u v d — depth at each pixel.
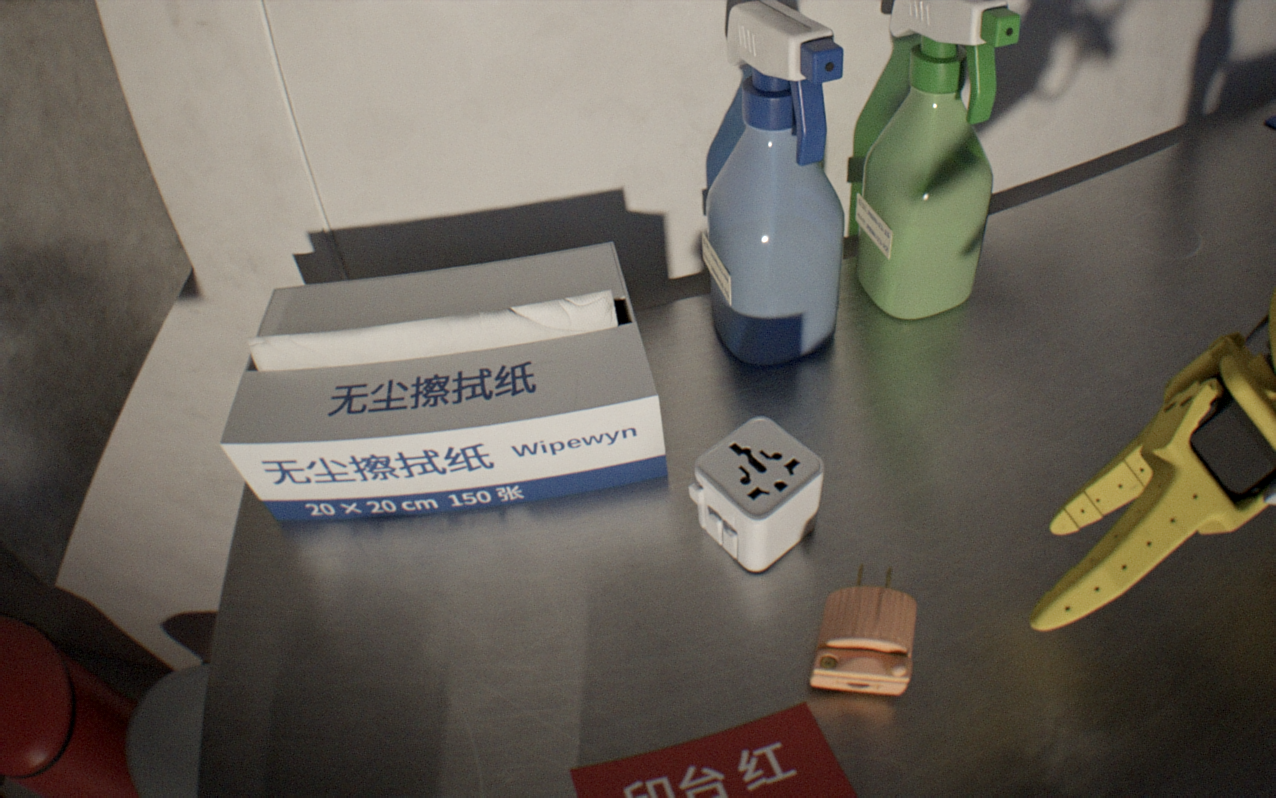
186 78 0.348
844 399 0.343
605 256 0.386
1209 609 0.164
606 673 0.201
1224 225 0.415
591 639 0.217
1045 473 0.269
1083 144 0.535
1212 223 0.421
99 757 0.249
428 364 0.304
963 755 0.142
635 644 0.215
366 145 0.386
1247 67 0.582
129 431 0.406
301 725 0.156
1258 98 0.607
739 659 0.204
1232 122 0.549
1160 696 0.134
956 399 0.329
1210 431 0.139
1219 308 0.341
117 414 0.250
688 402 0.353
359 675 0.188
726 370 0.375
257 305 0.400
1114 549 0.126
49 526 0.163
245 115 0.363
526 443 0.277
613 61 0.407
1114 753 0.118
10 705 0.214
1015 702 0.158
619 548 0.264
